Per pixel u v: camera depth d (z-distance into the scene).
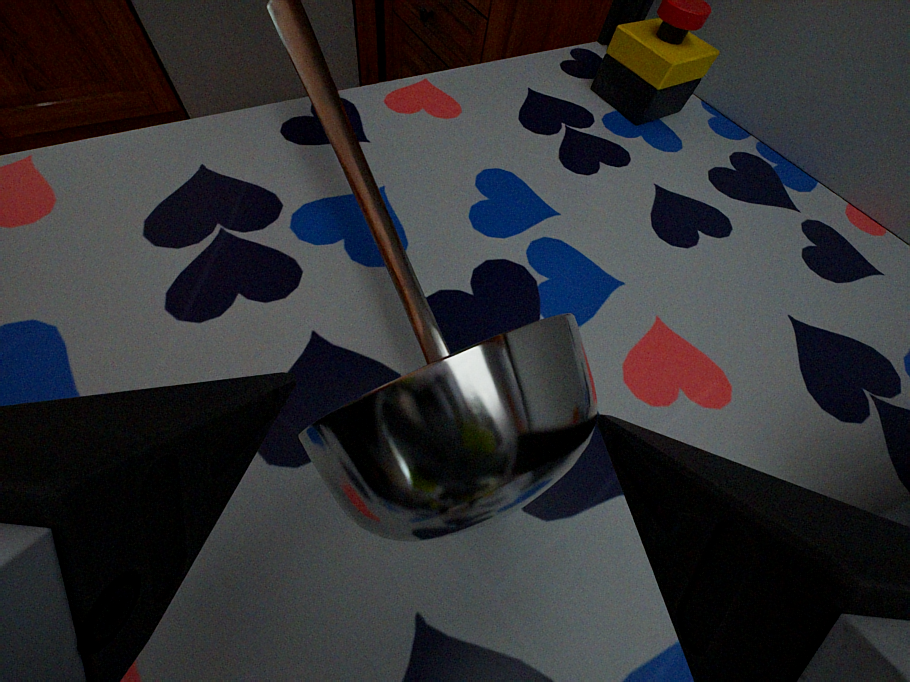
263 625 0.136
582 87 0.365
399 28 1.163
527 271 0.237
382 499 0.072
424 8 0.975
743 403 0.209
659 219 0.280
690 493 0.062
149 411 0.055
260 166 0.253
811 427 0.207
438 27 1.004
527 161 0.294
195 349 0.183
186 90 1.113
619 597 0.155
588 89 0.365
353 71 1.319
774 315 0.246
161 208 0.224
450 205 0.258
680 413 0.201
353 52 1.269
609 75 0.343
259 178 0.247
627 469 0.083
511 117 0.323
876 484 0.195
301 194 0.245
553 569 0.157
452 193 0.264
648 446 0.076
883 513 0.168
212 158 0.250
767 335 0.237
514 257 0.242
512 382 0.071
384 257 0.172
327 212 0.240
